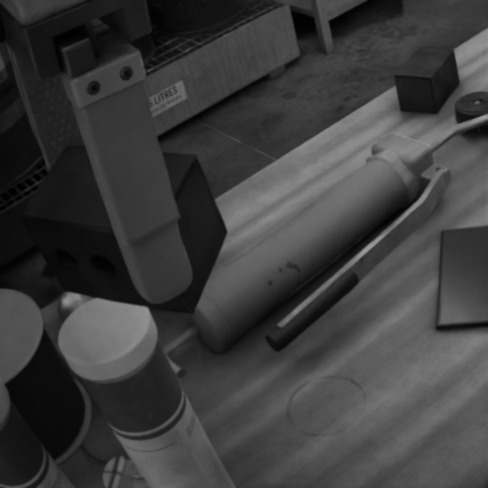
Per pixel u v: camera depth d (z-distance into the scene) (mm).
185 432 450
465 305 732
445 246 809
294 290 768
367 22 3686
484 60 1153
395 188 847
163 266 319
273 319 763
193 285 358
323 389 677
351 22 3715
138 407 421
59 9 262
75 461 619
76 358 402
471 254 792
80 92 268
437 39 3421
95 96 272
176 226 318
